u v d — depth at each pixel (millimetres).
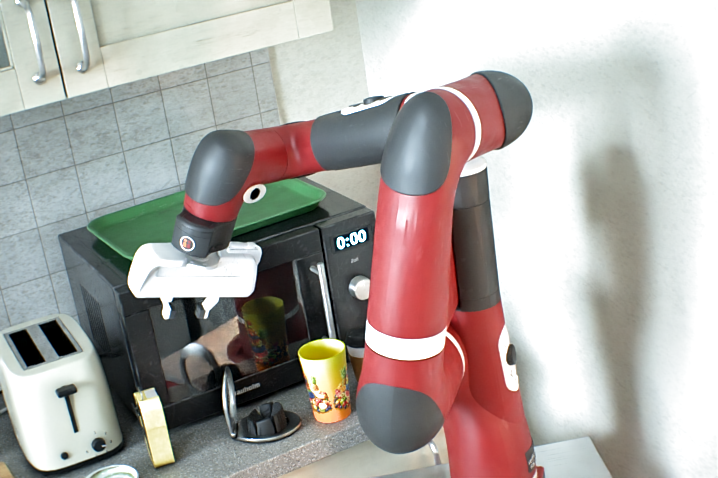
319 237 2124
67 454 1996
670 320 1904
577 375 2198
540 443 2394
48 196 2303
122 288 1986
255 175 1776
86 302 2224
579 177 2009
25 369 1972
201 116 2414
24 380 1950
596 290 2063
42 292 2347
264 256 2080
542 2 1951
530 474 1845
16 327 2147
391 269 1523
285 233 2124
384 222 1518
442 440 2195
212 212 1766
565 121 1996
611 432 2153
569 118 1983
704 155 1718
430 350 1569
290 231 2128
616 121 1875
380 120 1689
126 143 2352
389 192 1503
